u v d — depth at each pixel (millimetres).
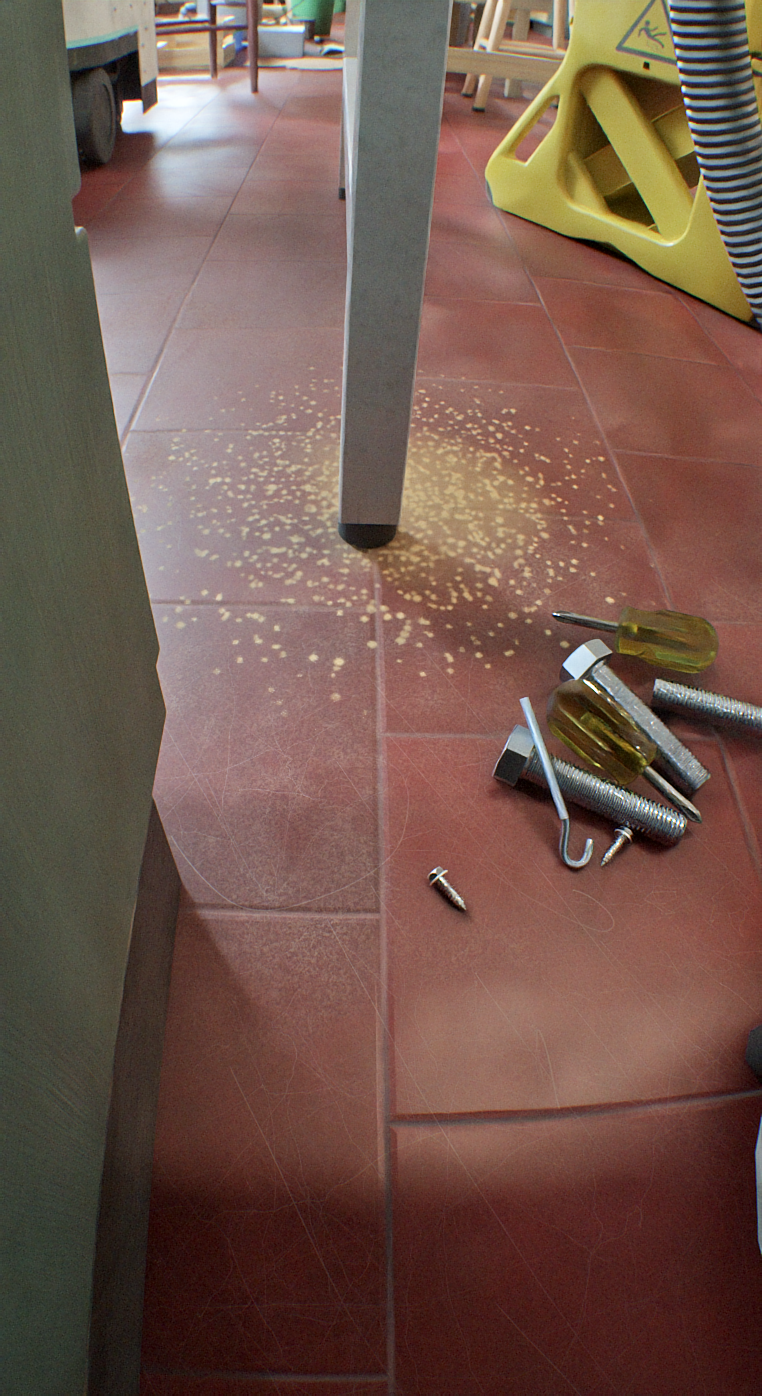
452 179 1176
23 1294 135
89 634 210
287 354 694
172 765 398
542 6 1736
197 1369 221
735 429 666
